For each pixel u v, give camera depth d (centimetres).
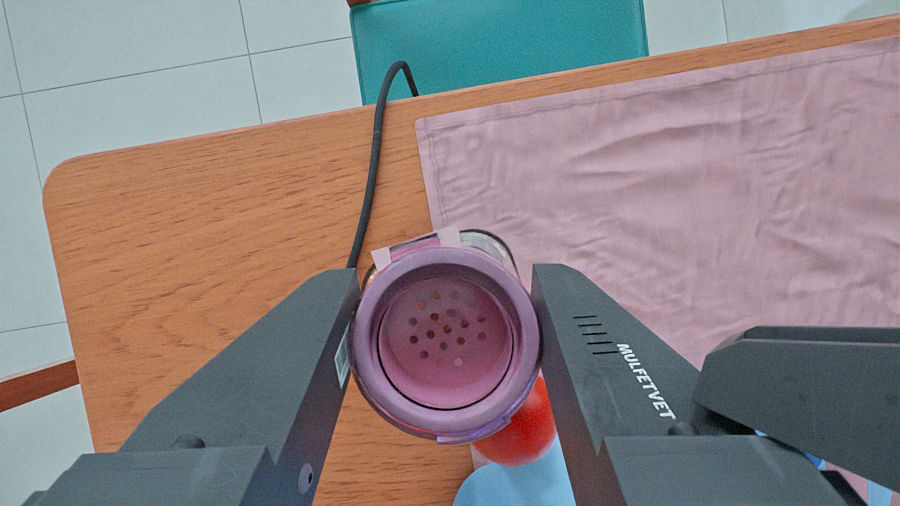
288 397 8.9
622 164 25.2
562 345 10.1
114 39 99.4
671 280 25.5
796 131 25.0
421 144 25.3
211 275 25.9
